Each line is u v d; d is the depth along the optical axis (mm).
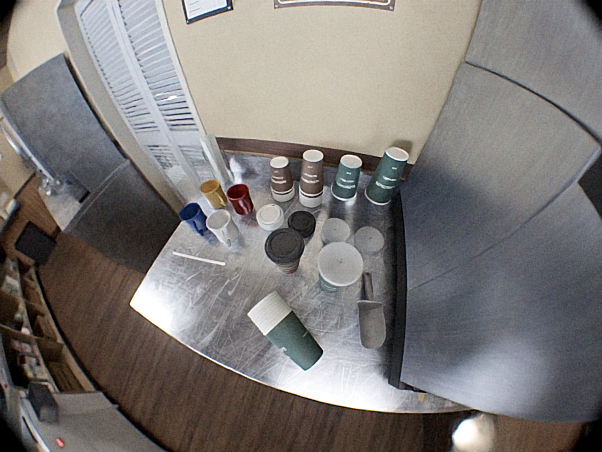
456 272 222
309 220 548
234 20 296
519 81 104
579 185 51
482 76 174
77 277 1259
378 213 602
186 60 401
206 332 383
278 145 605
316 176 514
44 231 1371
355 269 317
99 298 1162
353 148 538
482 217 190
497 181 166
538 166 100
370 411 767
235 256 516
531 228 108
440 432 480
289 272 460
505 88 132
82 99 517
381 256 503
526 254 109
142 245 1235
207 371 935
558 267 68
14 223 808
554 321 56
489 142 181
